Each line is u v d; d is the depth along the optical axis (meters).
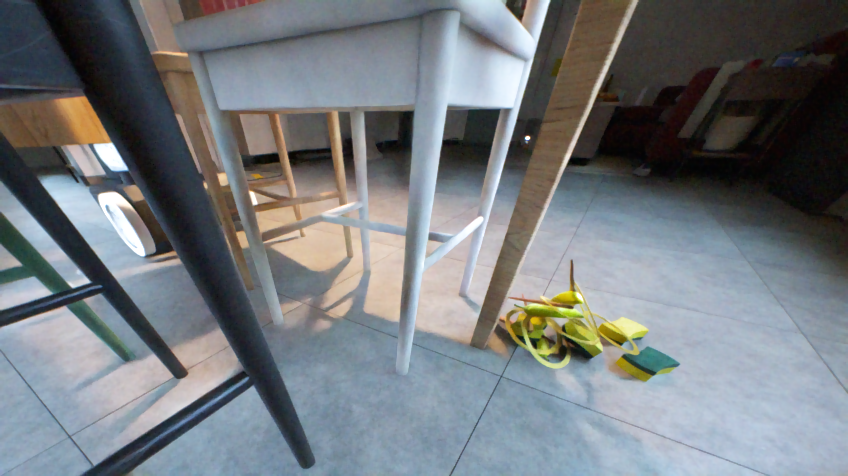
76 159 1.975
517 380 0.539
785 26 2.809
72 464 0.414
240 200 0.481
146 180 0.133
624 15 0.264
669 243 1.102
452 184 2.086
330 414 0.481
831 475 0.393
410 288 0.408
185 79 0.519
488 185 0.573
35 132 0.707
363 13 0.240
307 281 0.871
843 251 1.025
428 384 0.533
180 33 0.336
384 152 3.994
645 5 3.149
